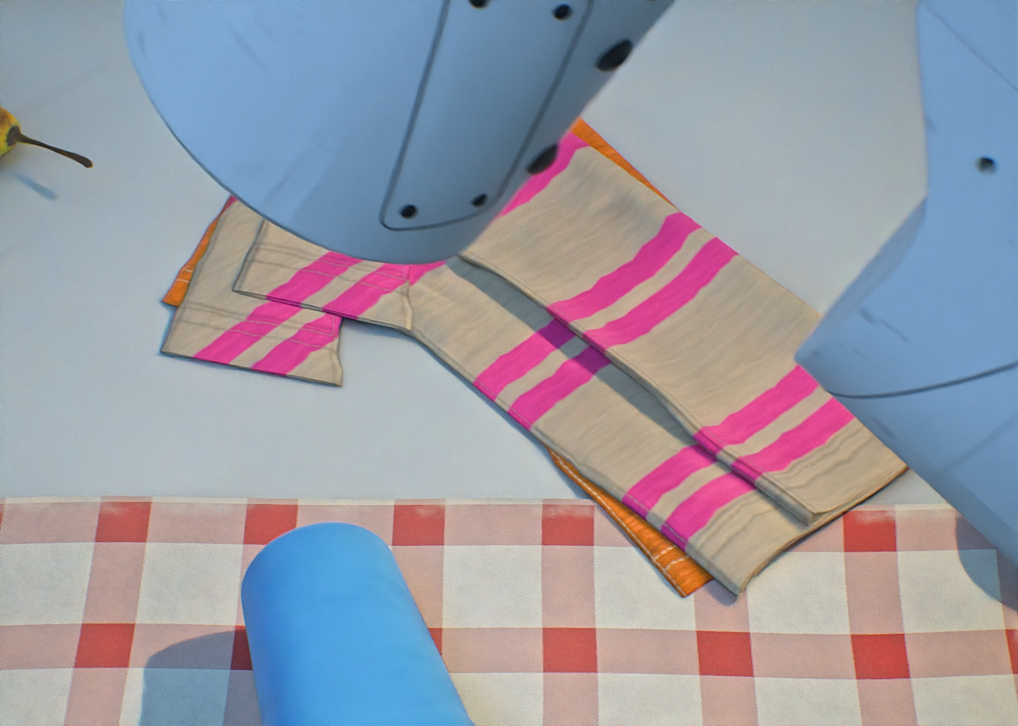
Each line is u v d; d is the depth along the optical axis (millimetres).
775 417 907
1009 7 318
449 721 758
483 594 865
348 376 935
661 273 954
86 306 959
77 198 997
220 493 899
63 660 850
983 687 837
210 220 988
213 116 370
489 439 914
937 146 329
